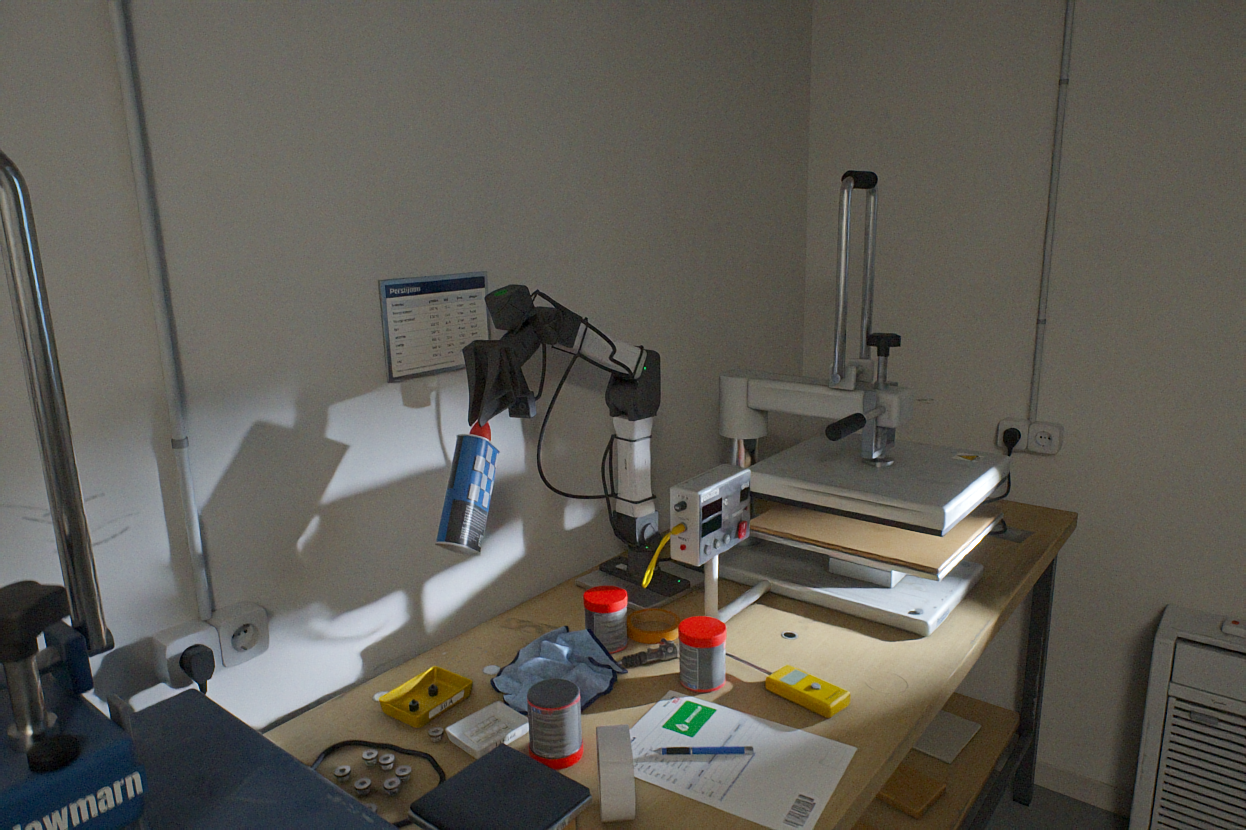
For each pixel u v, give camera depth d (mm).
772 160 2224
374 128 1290
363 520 1366
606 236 1744
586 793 970
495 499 1592
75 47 974
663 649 1410
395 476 1404
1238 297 1826
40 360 583
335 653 1357
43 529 1011
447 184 1411
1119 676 2126
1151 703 1898
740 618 1569
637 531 1641
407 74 1324
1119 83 1886
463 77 1409
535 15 1515
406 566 1447
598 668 1368
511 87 1493
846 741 1198
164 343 1074
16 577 996
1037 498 2167
